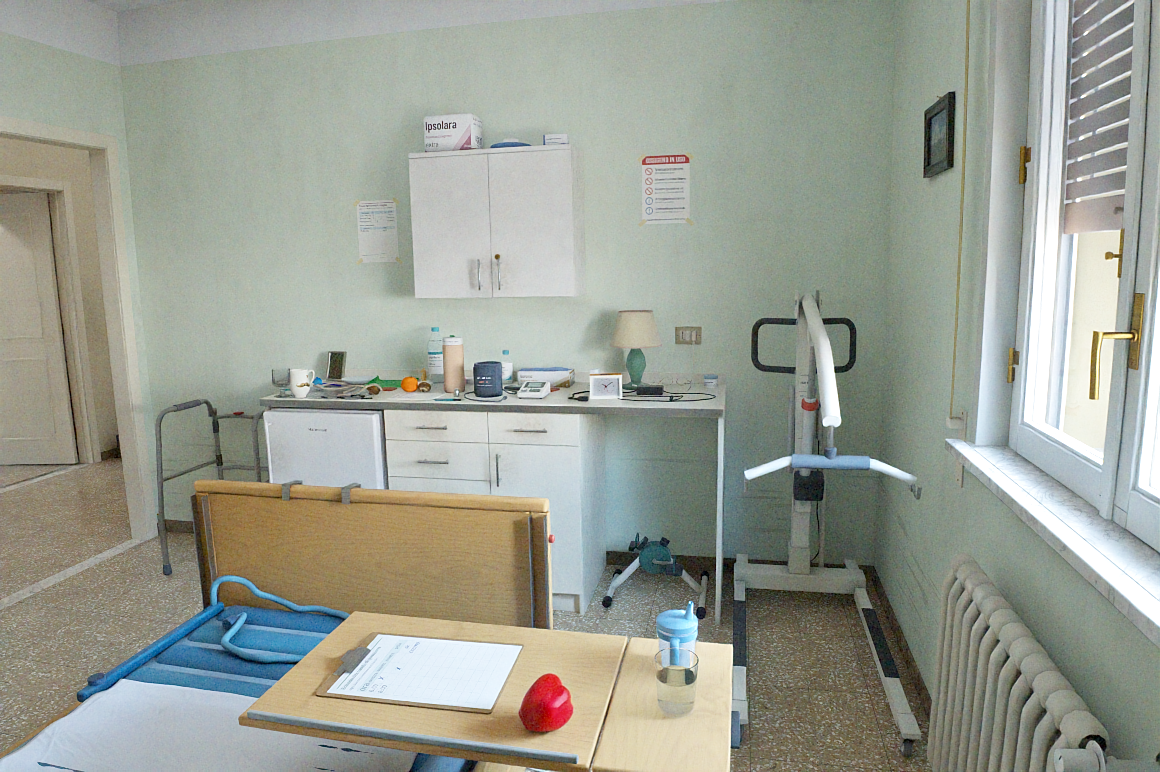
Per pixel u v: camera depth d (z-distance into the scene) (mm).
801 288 3205
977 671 1464
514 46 3301
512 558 1866
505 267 3223
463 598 1915
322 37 3486
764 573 3094
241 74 3605
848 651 2723
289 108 3578
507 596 1887
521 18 3275
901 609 2748
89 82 3558
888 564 3008
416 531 1913
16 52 3159
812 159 3112
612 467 3516
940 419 2279
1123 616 1149
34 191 5161
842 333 3198
